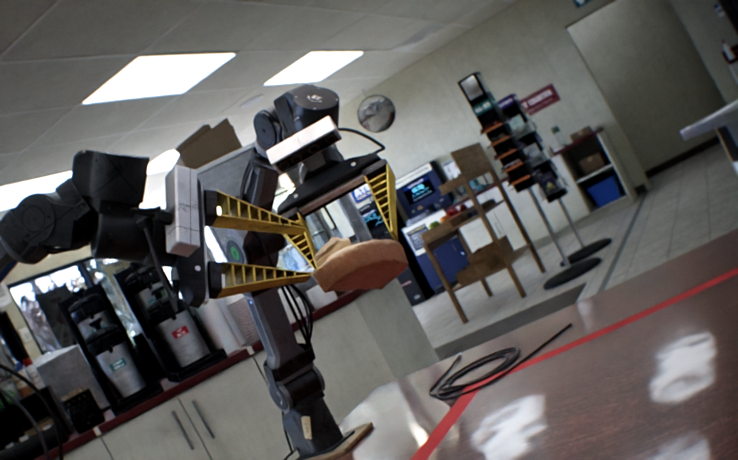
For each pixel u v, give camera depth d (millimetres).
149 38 4857
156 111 6531
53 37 4113
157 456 2966
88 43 4442
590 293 5316
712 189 6551
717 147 9295
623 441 803
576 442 879
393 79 10170
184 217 810
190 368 3014
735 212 5105
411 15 7520
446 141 10060
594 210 8882
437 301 9507
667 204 7190
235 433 3025
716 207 5675
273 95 8073
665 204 7259
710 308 1056
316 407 1463
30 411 3436
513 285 7567
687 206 6460
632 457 751
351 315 3144
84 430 2988
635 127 10178
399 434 1346
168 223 811
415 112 10151
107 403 3936
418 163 10313
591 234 8070
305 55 7124
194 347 3131
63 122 5577
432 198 10179
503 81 9511
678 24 9501
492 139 6357
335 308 3116
